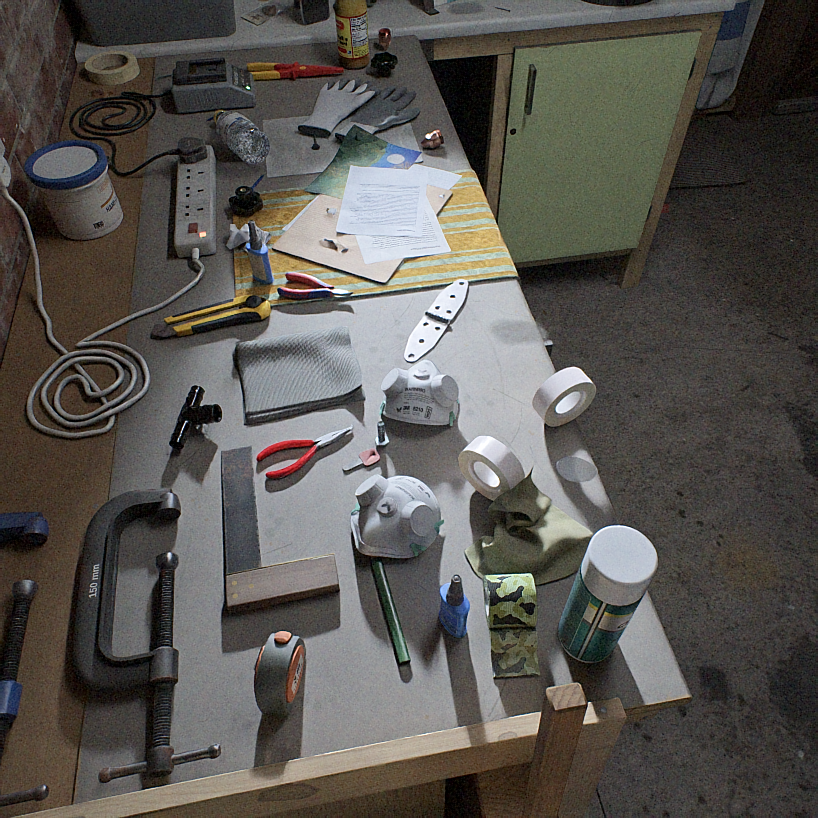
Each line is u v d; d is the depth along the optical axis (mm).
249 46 1683
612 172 2143
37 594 813
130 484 907
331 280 1150
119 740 713
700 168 3031
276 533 860
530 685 744
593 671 752
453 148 1405
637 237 2357
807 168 3031
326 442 937
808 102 3268
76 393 1006
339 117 1449
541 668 755
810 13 2965
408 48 1682
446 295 1123
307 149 1402
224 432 959
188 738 714
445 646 770
